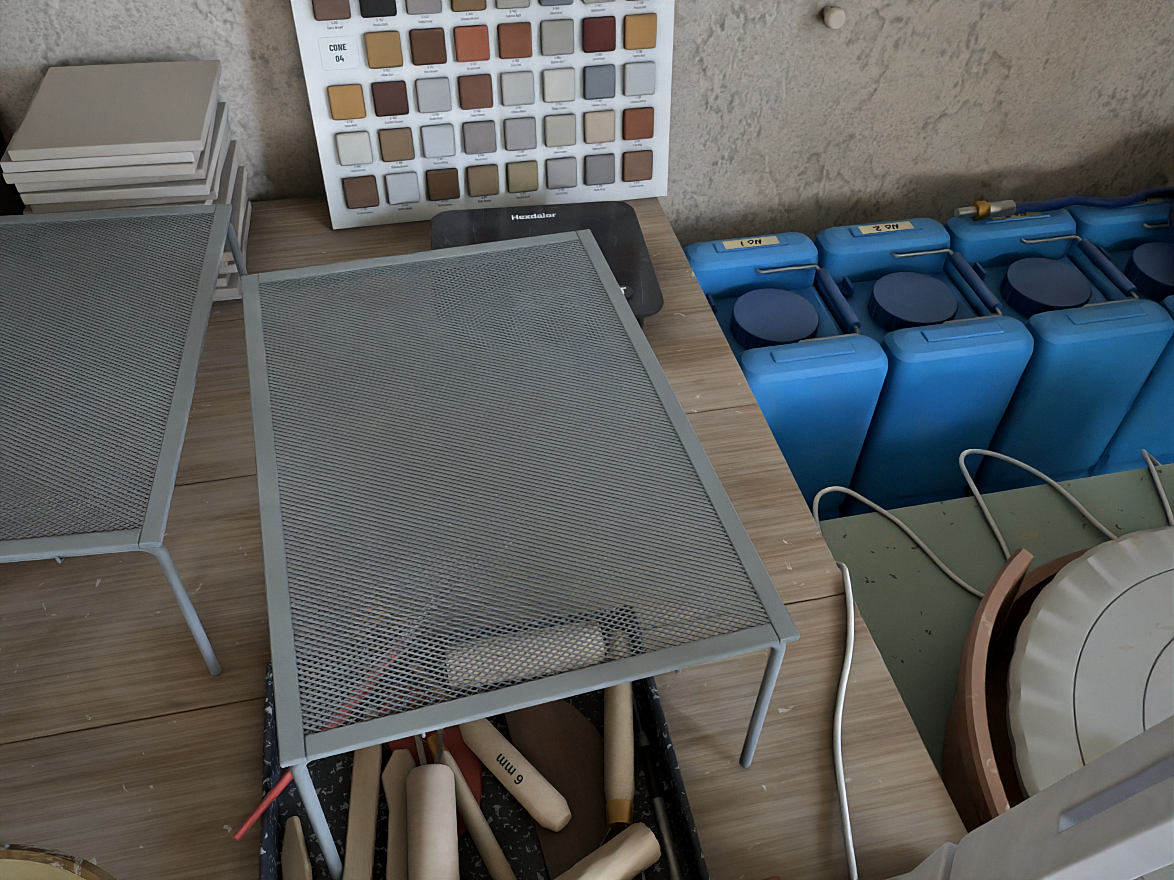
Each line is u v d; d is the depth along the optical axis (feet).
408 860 1.626
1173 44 3.578
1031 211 3.459
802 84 3.361
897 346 2.979
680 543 1.634
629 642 1.494
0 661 1.960
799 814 1.781
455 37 2.762
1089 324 3.061
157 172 2.453
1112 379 3.212
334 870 1.624
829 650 2.026
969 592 2.557
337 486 1.691
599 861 1.600
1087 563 2.167
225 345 2.650
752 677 1.977
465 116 2.920
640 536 1.643
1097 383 3.210
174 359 1.951
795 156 3.568
